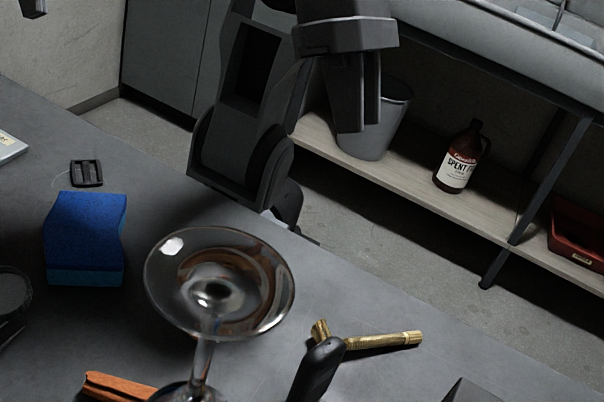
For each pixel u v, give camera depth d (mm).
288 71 922
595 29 1771
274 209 1418
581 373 1691
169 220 538
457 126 2286
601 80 1410
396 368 462
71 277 433
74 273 431
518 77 1532
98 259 437
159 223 531
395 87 1995
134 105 2305
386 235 2027
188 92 2113
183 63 2058
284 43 902
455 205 1896
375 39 391
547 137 2080
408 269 1902
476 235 2183
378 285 541
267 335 456
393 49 2254
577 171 2132
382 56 2291
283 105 1041
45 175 542
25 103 636
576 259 1795
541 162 2187
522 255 1784
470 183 2053
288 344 454
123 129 2139
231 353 432
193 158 1094
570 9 1852
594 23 1822
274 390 414
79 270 430
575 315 1930
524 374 491
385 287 541
